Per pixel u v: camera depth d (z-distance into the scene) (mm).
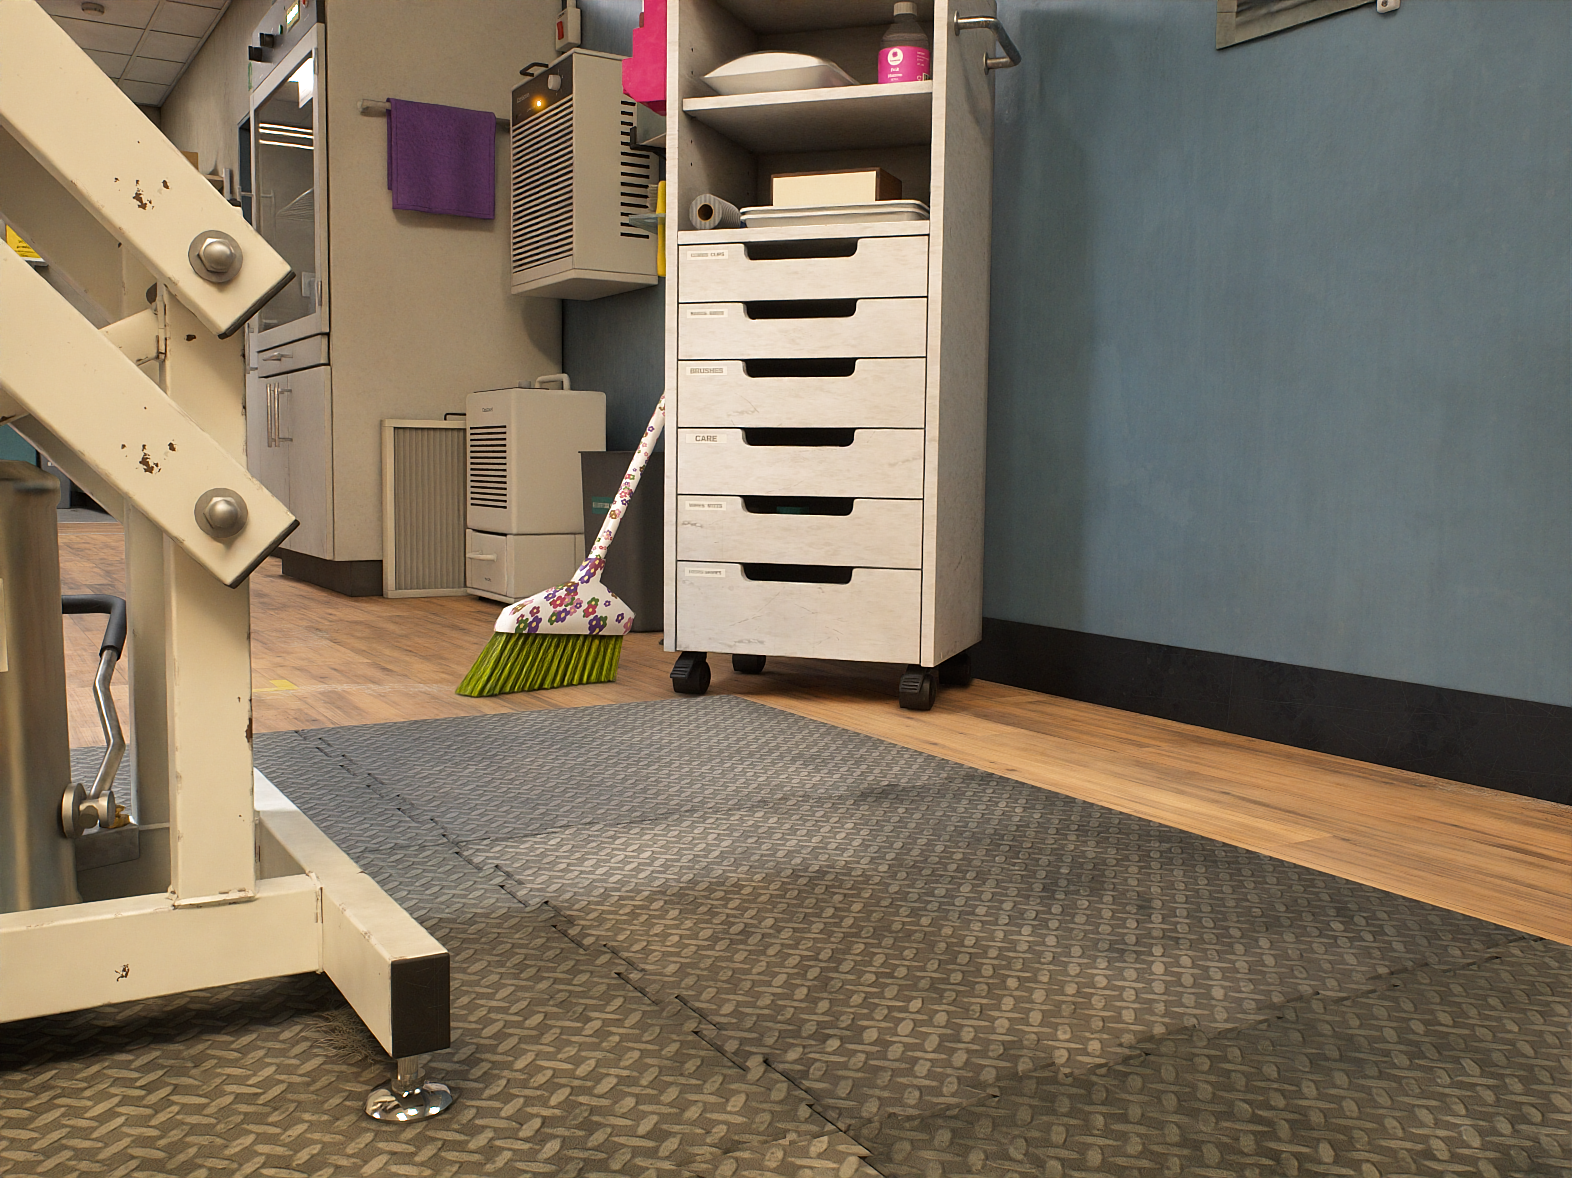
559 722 1802
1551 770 1482
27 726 781
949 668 2194
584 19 3553
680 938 988
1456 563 1571
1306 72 1719
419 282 3528
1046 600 2151
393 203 3425
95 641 2609
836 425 1961
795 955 957
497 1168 663
